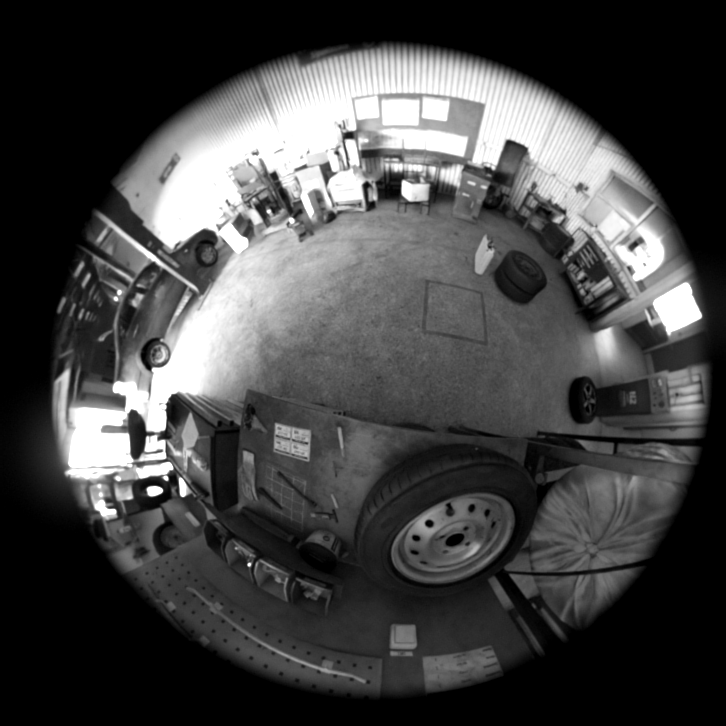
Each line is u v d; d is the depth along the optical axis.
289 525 0.414
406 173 1.851
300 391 1.362
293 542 0.368
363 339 1.428
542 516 0.280
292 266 1.763
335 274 1.643
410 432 0.482
